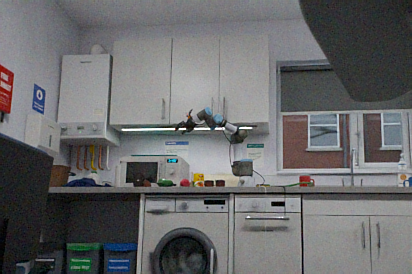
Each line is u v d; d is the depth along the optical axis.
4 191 1.255
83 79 3.206
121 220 3.307
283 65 3.459
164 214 2.677
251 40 3.070
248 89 3.013
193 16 3.393
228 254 2.613
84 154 3.347
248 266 2.535
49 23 3.124
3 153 1.233
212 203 2.647
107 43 3.566
